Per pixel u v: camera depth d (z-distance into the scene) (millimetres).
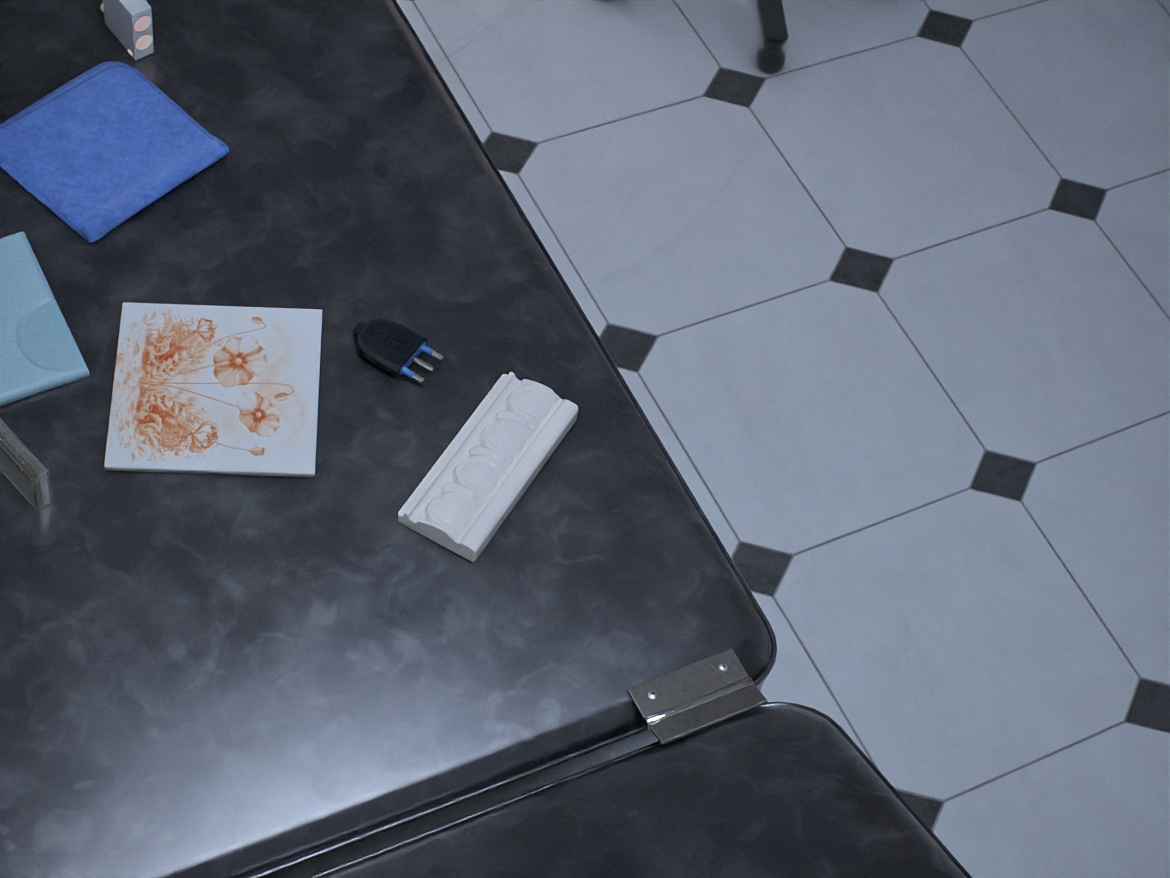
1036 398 2648
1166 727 2395
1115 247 2809
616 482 1641
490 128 2818
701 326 2661
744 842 1425
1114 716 2397
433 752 1499
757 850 1419
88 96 1800
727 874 1403
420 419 1653
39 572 1541
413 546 1587
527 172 2778
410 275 1734
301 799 1468
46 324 1659
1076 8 3069
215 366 1653
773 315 2682
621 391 1699
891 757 2341
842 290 2717
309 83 1846
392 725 1505
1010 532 2528
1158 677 2432
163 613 1533
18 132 1769
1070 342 2706
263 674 1515
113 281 1699
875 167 2845
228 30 1872
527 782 1526
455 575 1577
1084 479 2584
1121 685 2421
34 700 1483
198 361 1654
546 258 1780
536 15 2947
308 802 1467
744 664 1569
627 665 1553
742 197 2791
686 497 1648
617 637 1563
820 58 2954
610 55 2916
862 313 2699
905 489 2550
